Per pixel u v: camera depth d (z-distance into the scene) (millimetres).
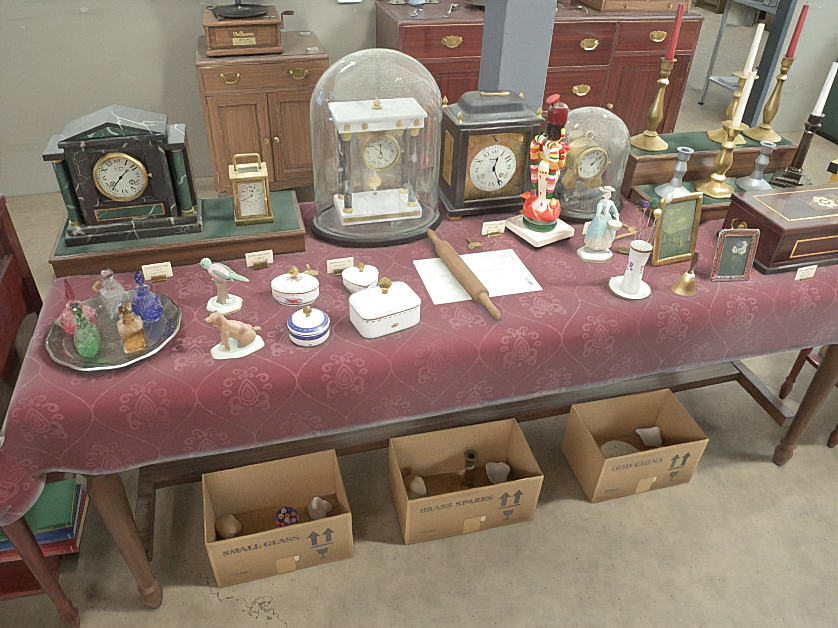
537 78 1772
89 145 1277
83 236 1381
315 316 1214
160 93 3251
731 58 6157
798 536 1766
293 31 3219
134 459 1165
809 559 1705
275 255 1489
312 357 1187
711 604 1599
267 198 1456
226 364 1163
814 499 1871
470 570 1669
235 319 1286
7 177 3286
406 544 1723
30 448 1104
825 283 1445
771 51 4089
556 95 1386
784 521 1807
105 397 1093
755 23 7660
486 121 1510
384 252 1512
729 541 1752
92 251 1372
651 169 1739
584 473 1868
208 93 2839
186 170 1414
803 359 2106
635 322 1323
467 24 2946
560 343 1286
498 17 1683
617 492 1850
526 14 1656
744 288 1413
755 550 1728
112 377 1128
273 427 1211
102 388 1104
